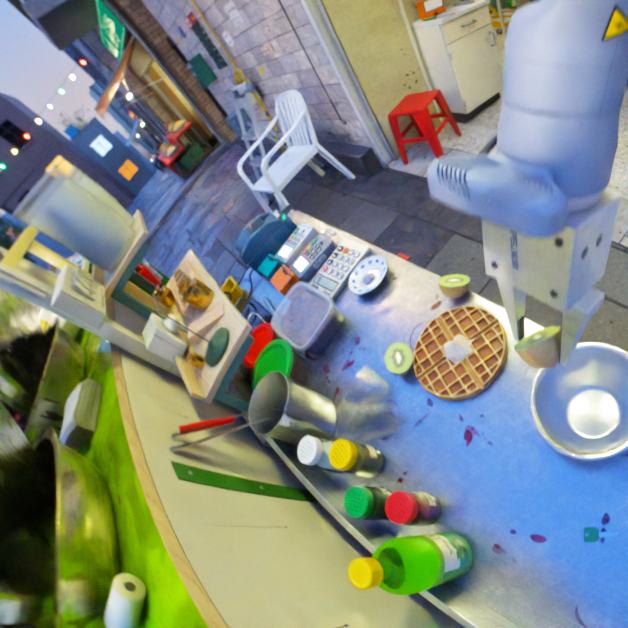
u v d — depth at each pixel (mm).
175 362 369
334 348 620
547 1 104
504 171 169
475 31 1606
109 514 150
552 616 481
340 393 590
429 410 580
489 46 1793
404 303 648
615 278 1697
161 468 227
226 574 215
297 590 293
